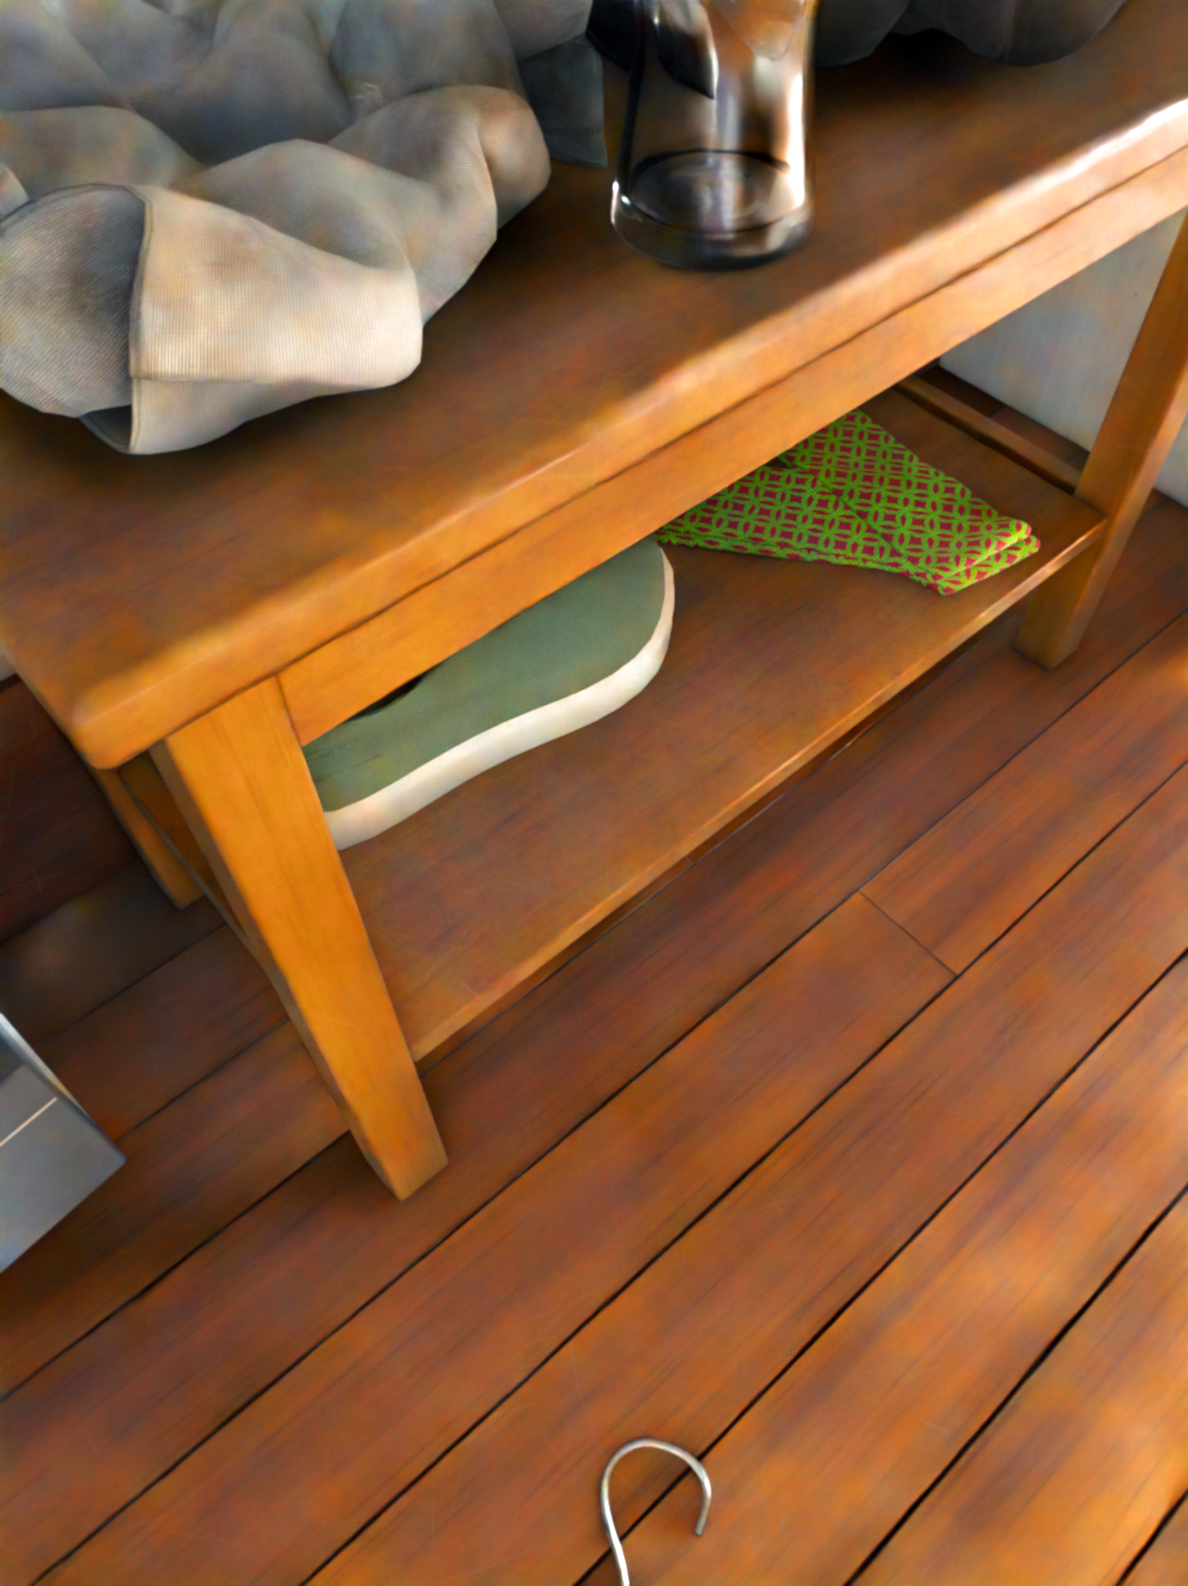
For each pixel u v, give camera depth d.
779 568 0.717
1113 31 0.461
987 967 0.718
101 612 0.278
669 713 0.650
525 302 0.352
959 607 0.696
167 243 0.256
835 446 0.775
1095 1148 0.652
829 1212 0.633
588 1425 0.574
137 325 0.261
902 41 0.457
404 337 0.298
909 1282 0.612
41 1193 0.498
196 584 0.283
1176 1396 0.578
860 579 0.710
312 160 0.298
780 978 0.716
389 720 0.558
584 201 0.387
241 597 0.280
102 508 0.300
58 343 0.267
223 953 0.730
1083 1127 0.659
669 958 0.724
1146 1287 0.609
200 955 0.729
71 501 0.301
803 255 0.366
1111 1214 0.631
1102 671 0.858
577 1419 0.576
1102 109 0.422
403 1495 0.558
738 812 0.625
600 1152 0.654
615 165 0.401
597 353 0.336
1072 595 0.800
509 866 0.593
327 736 0.546
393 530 0.295
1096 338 0.939
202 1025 0.702
